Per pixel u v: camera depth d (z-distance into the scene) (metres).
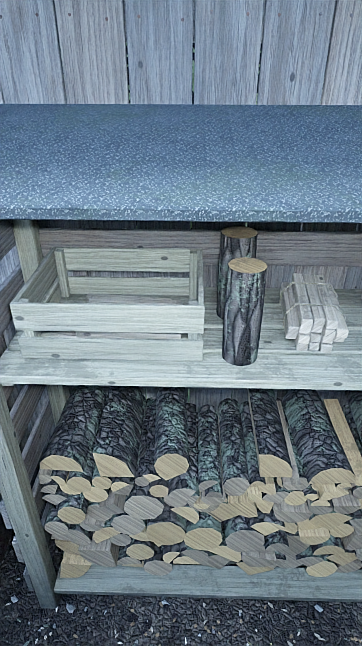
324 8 0.848
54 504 1.111
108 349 0.837
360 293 1.102
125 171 0.664
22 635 1.222
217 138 0.775
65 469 1.053
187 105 0.933
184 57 0.898
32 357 0.853
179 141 0.764
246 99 0.936
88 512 1.149
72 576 1.260
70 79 0.925
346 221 0.580
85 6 0.856
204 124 0.835
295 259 1.090
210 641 1.210
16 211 0.583
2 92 0.952
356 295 1.093
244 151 0.726
